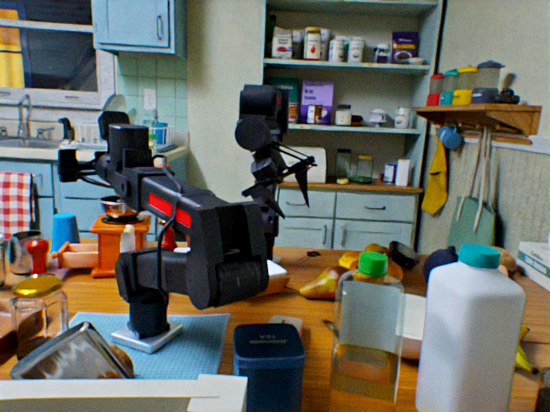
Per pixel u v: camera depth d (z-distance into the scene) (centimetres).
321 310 86.9
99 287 93.2
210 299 48.2
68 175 77.5
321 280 91.0
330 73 247.6
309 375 65.5
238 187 264.2
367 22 242.0
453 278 52.1
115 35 216.3
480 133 159.5
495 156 160.7
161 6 213.3
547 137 128.1
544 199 131.1
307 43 222.0
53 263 105.9
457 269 53.0
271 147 86.0
